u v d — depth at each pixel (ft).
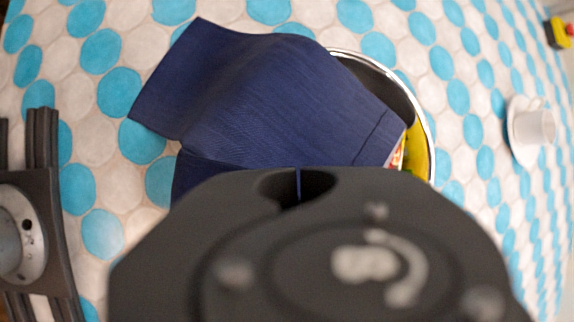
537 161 1.413
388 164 0.772
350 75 0.790
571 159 1.607
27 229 0.601
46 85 0.749
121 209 0.838
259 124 0.708
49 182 0.666
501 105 1.297
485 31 1.282
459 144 1.195
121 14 0.821
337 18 1.034
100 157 0.818
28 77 0.722
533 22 1.482
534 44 1.458
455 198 1.189
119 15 0.819
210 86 0.828
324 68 0.763
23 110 0.721
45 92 0.749
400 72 1.107
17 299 0.626
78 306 0.752
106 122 0.823
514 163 1.328
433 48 1.161
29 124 0.656
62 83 0.769
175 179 0.645
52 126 0.730
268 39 0.812
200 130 0.683
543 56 1.494
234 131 0.689
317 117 0.767
